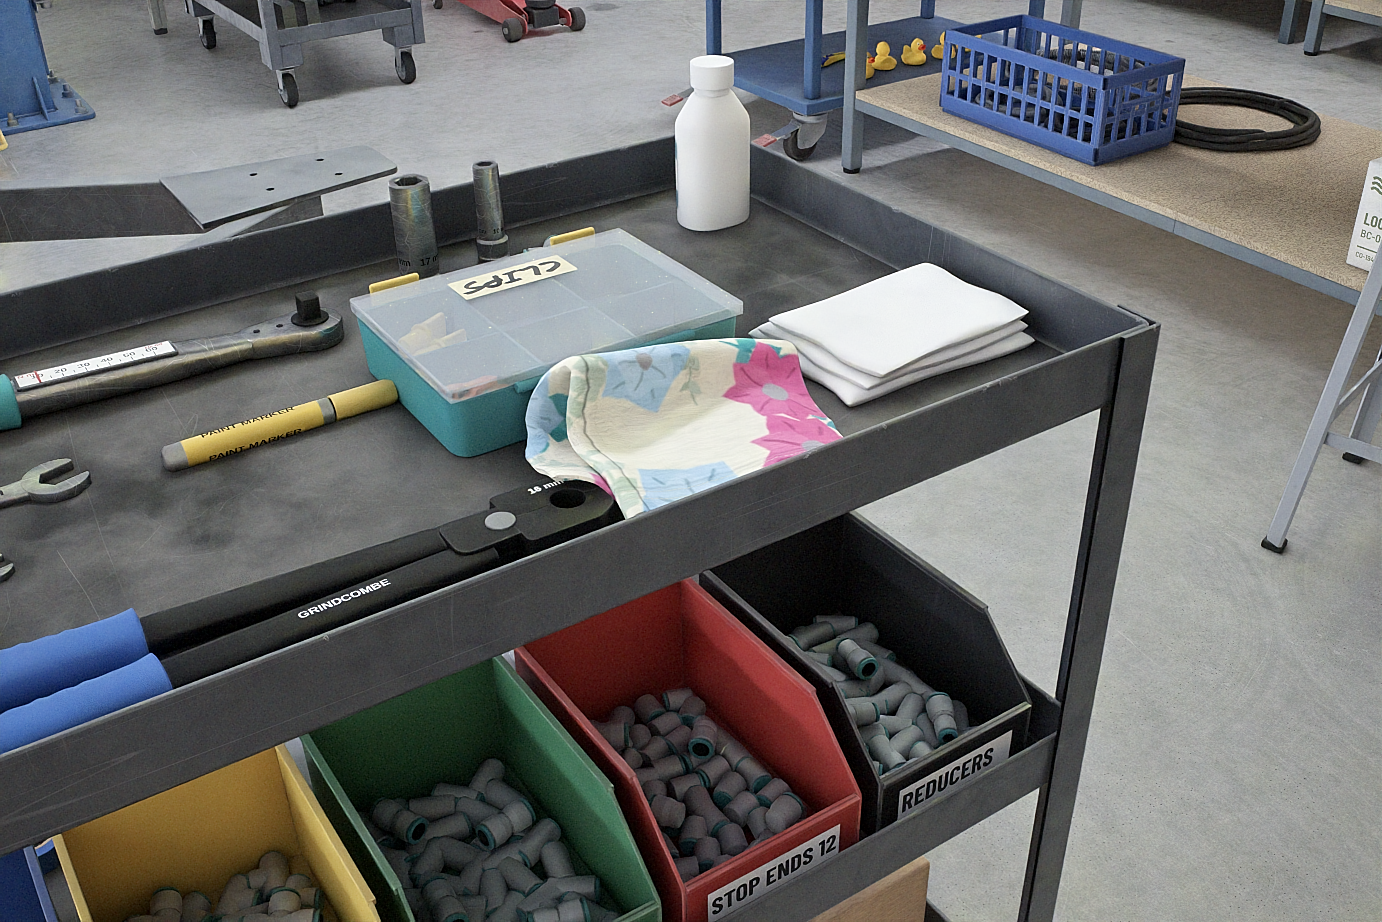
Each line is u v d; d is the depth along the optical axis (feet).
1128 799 5.534
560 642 3.294
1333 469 7.630
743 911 2.799
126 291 3.083
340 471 2.557
